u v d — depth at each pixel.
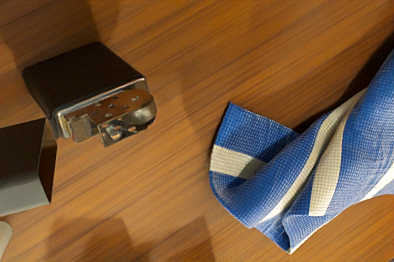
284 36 0.247
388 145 0.276
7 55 0.195
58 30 0.200
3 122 0.203
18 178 0.140
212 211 0.266
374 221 0.326
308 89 0.265
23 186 0.141
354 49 0.269
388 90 0.262
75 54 0.199
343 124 0.263
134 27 0.212
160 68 0.224
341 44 0.264
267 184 0.250
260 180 0.250
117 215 0.241
